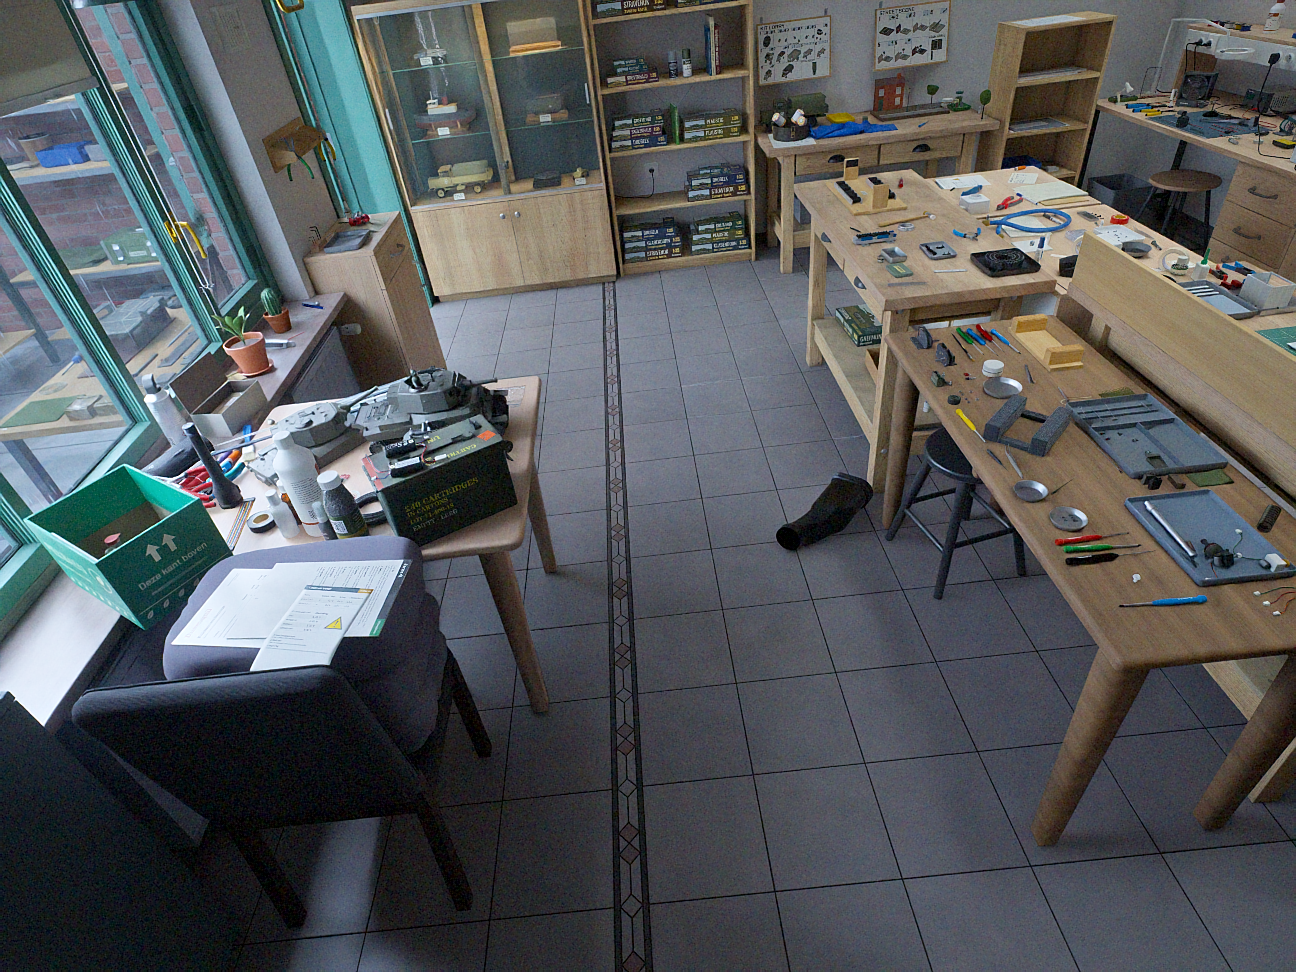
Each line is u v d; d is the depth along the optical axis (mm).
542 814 1945
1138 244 2446
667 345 4014
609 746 2086
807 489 2904
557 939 1699
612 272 4737
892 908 1677
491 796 2002
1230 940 1559
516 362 4044
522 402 2187
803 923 1672
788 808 1888
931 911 1663
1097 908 1633
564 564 2708
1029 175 3180
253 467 1978
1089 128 4149
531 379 2295
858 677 2181
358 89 4011
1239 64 4013
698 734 2086
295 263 2974
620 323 4300
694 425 3355
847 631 2322
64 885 1276
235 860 1934
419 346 3485
